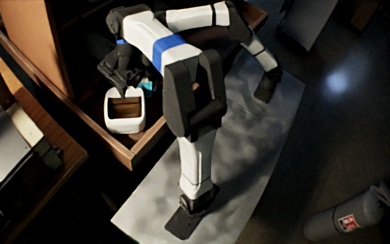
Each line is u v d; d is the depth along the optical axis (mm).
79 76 797
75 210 1245
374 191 873
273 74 865
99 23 829
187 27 682
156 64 398
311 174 1658
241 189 720
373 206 892
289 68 2298
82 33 830
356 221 949
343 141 1903
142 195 660
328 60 2584
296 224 1419
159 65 390
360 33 3343
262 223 1400
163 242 594
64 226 1173
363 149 1901
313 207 1505
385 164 1853
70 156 630
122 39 510
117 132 732
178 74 330
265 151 811
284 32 2507
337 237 1382
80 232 1179
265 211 1449
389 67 3101
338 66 2572
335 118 2043
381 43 3626
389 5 5003
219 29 1150
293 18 2314
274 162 793
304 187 1588
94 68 828
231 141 811
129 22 423
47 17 446
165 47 367
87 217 1240
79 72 807
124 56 559
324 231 1192
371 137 2016
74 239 1145
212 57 357
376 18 4643
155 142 762
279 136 857
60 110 1392
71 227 1181
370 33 3712
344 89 2337
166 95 367
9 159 417
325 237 1216
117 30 463
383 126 2165
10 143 437
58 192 669
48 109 1424
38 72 746
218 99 391
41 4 423
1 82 424
